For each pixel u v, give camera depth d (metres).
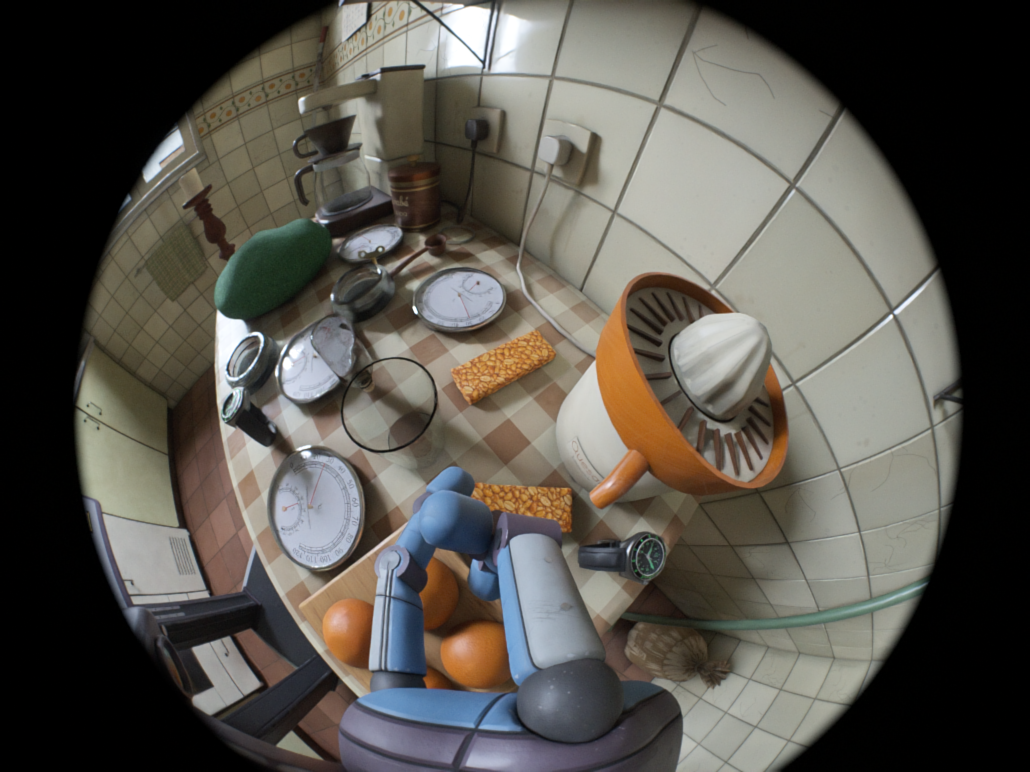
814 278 0.114
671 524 0.246
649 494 0.185
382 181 0.360
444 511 0.073
